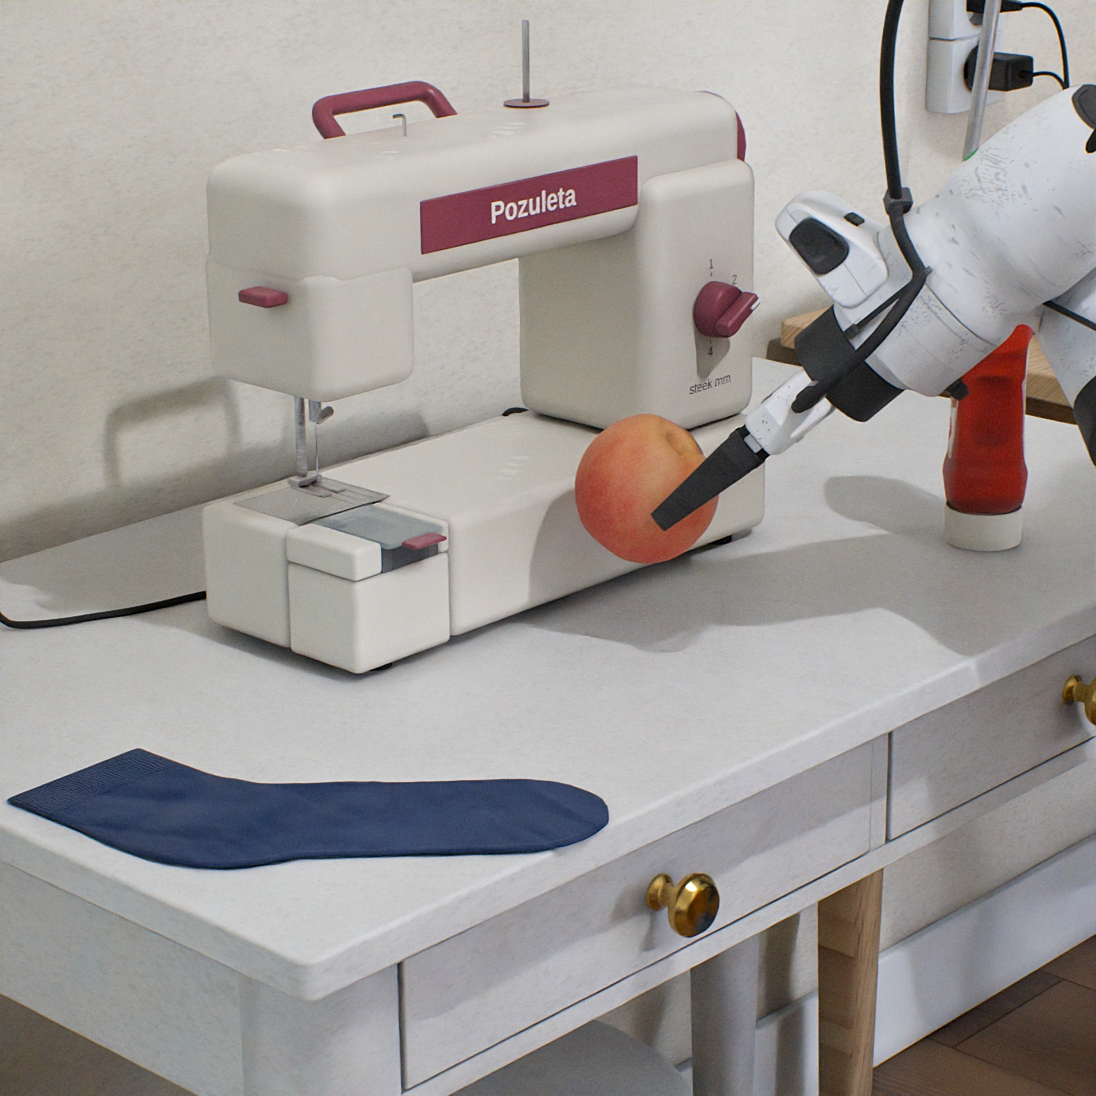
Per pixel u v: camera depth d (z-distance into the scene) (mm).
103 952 1412
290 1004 1287
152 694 1537
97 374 1804
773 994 2514
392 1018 1317
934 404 2076
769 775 1456
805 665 1569
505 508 1603
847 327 1511
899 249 1487
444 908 1290
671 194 1664
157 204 1811
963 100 2398
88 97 1753
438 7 1957
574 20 2060
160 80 1792
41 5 1713
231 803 1390
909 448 1969
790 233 1505
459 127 1611
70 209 1761
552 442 1714
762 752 1451
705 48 2174
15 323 1748
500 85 2018
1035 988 2789
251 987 1305
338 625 1543
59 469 1798
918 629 1622
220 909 1282
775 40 2235
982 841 2721
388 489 1627
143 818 1374
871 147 2357
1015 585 1693
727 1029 2320
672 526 1567
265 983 1256
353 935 1256
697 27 2162
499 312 2067
